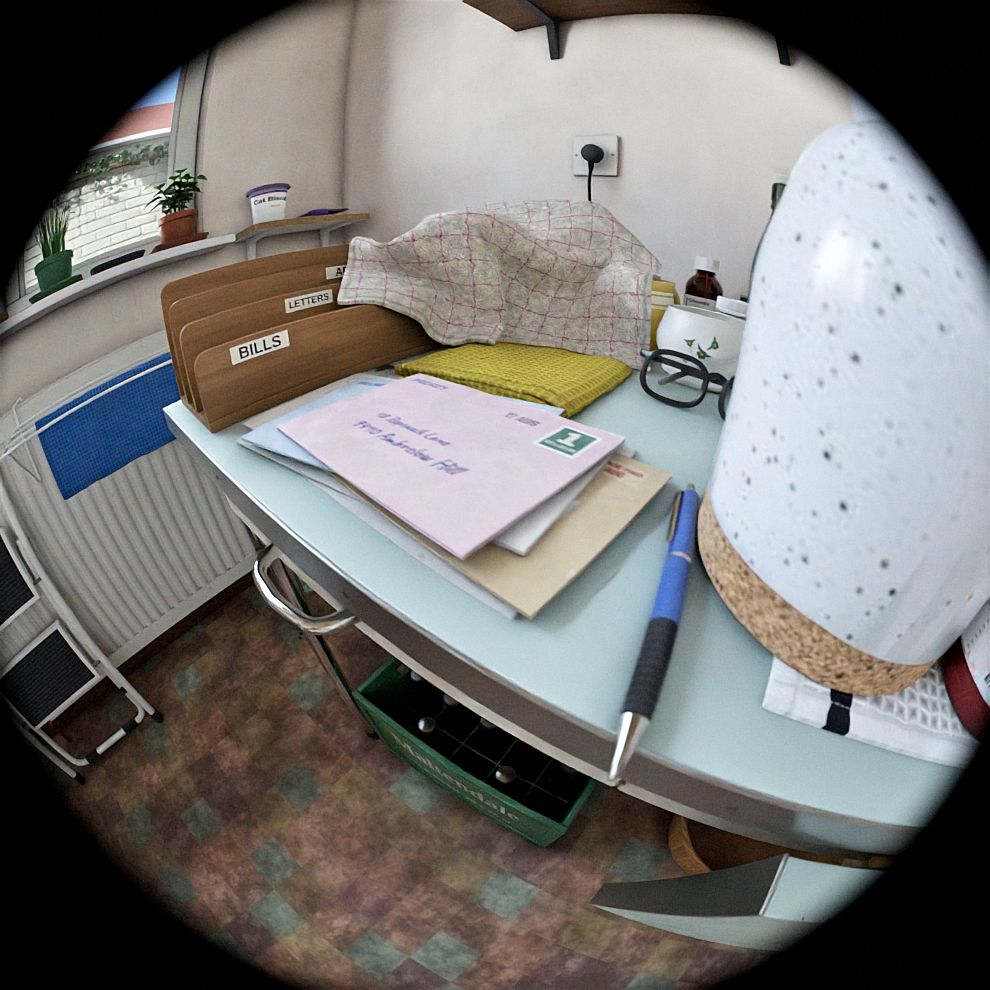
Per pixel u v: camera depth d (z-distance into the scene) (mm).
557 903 427
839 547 75
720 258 492
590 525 153
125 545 601
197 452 236
